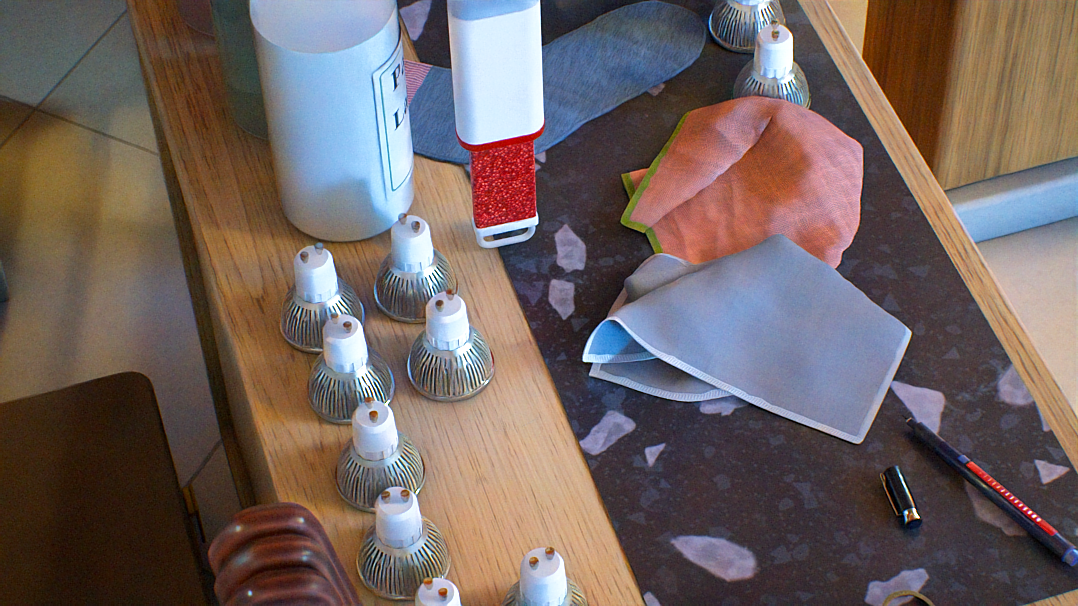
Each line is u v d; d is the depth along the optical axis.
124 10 2.423
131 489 1.778
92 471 1.791
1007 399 1.287
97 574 1.727
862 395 1.289
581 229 1.381
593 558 1.226
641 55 1.477
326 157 1.323
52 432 1.817
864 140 1.424
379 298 1.342
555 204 1.395
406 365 1.317
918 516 1.225
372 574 1.206
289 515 0.819
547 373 1.310
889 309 1.333
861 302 1.322
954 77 2.017
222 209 1.402
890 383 1.295
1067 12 1.998
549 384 1.305
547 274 1.358
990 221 2.149
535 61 1.253
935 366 1.304
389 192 1.361
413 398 1.301
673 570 1.218
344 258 1.373
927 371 1.302
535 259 1.366
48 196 2.247
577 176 1.411
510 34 1.231
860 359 1.302
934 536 1.227
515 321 1.336
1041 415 1.279
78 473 1.790
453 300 1.273
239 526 0.817
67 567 1.732
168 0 1.530
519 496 1.254
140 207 2.234
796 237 1.367
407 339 1.330
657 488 1.253
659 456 1.268
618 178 1.408
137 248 2.198
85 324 2.136
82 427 1.820
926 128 2.097
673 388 1.296
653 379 1.302
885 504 1.242
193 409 2.066
